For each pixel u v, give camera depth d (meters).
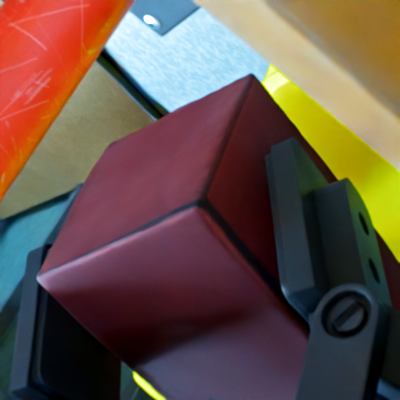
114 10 0.330
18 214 3.017
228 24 0.071
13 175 0.311
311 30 0.067
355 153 0.336
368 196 0.327
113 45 0.539
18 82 0.302
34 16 0.310
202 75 0.513
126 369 1.160
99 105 1.536
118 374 0.193
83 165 1.916
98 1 0.322
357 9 0.070
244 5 0.067
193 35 0.475
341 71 0.069
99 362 0.188
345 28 0.069
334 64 0.069
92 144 1.752
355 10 0.069
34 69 0.306
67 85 0.320
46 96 0.311
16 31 0.308
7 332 1.956
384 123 0.073
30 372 0.167
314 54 0.069
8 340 1.895
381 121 0.073
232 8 0.069
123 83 0.568
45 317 0.175
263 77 0.477
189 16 0.438
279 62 0.073
